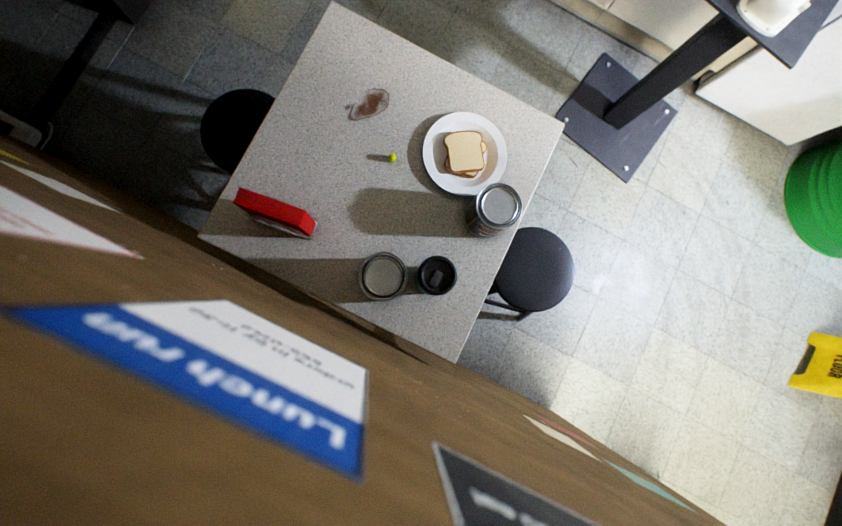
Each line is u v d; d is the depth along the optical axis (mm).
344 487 189
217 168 1631
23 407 134
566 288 1257
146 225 836
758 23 1041
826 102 1571
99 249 408
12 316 187
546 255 1263
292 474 177
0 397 133
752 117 1794
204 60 1667
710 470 1710
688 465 1703
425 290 752
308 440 217
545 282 1255
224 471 155
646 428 1700
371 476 215
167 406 180
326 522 156
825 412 1785
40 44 1610
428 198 943
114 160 1596
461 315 924
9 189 481
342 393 340
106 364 189
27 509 100
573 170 1778
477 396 821
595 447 1026
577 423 1674
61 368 167
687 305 1770
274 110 927
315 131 932
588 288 1734
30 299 217
